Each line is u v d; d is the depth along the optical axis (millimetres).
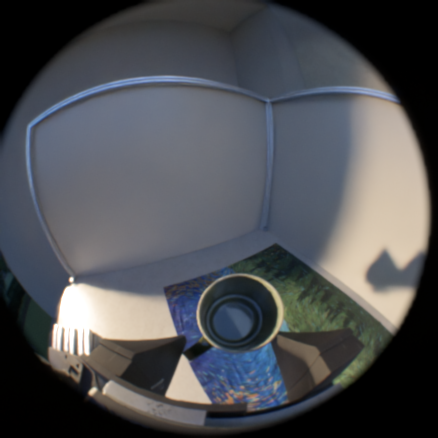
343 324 138
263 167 508
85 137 218
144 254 429
